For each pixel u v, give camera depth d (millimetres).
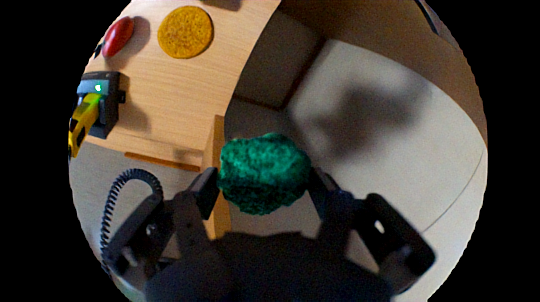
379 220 64
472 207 136
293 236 57
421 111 362
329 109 745
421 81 353
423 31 143
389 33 282
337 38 701
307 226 496
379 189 467
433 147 319
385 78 489
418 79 363
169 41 137
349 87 650
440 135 298
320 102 809
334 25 521
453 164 247
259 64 918
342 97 681
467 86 114
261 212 109
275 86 1054
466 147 203
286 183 76
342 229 51
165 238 65
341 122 669
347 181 591
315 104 841
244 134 721
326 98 773
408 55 310
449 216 222
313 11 477
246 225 402
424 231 286
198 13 126
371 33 370
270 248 50
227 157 99
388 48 384
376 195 76
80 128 67
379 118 508
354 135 600
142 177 154
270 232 420
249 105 987
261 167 83
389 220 58
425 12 76
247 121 822
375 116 524
